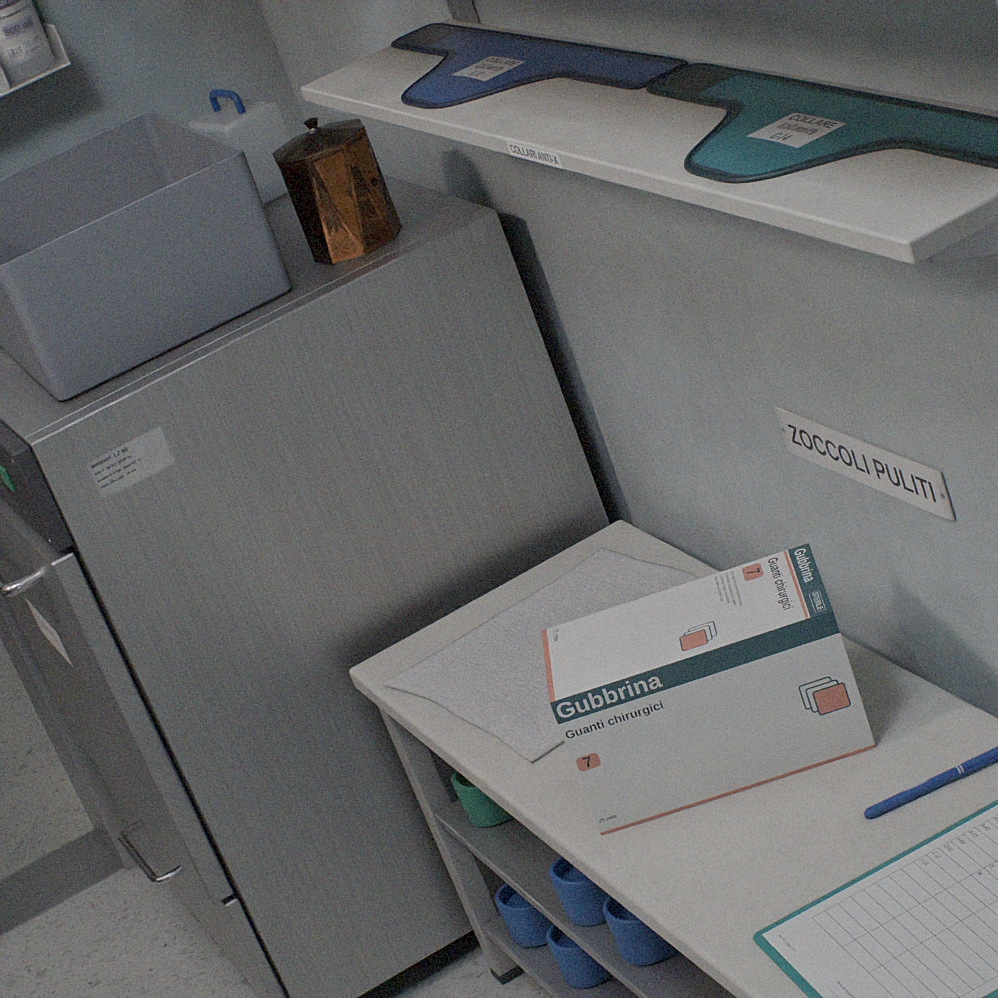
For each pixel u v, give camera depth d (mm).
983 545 2086
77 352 2564
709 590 2222
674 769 2171
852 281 2070
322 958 2799
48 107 3072
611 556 2688
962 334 1944
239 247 2606
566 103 2083
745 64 2051
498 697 2489
